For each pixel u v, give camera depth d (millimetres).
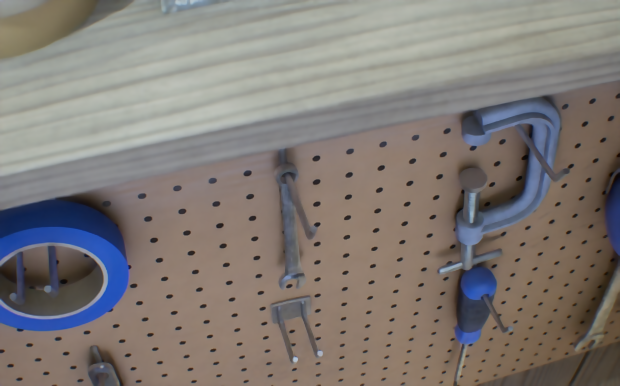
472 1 333
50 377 684
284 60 309
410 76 301
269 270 649
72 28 325
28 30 309
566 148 636
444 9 330
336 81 300
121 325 652
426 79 300
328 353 784
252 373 774
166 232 578
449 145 592
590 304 874
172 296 640
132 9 334
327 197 599
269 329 719
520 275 774
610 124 628
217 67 307
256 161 548
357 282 700
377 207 625
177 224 575
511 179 647
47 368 672
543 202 686
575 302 858
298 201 523
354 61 307
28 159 276
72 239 504
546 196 681
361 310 738
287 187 554
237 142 294
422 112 309
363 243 657
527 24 322
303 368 794
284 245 603
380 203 622
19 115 292
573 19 325
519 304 821
